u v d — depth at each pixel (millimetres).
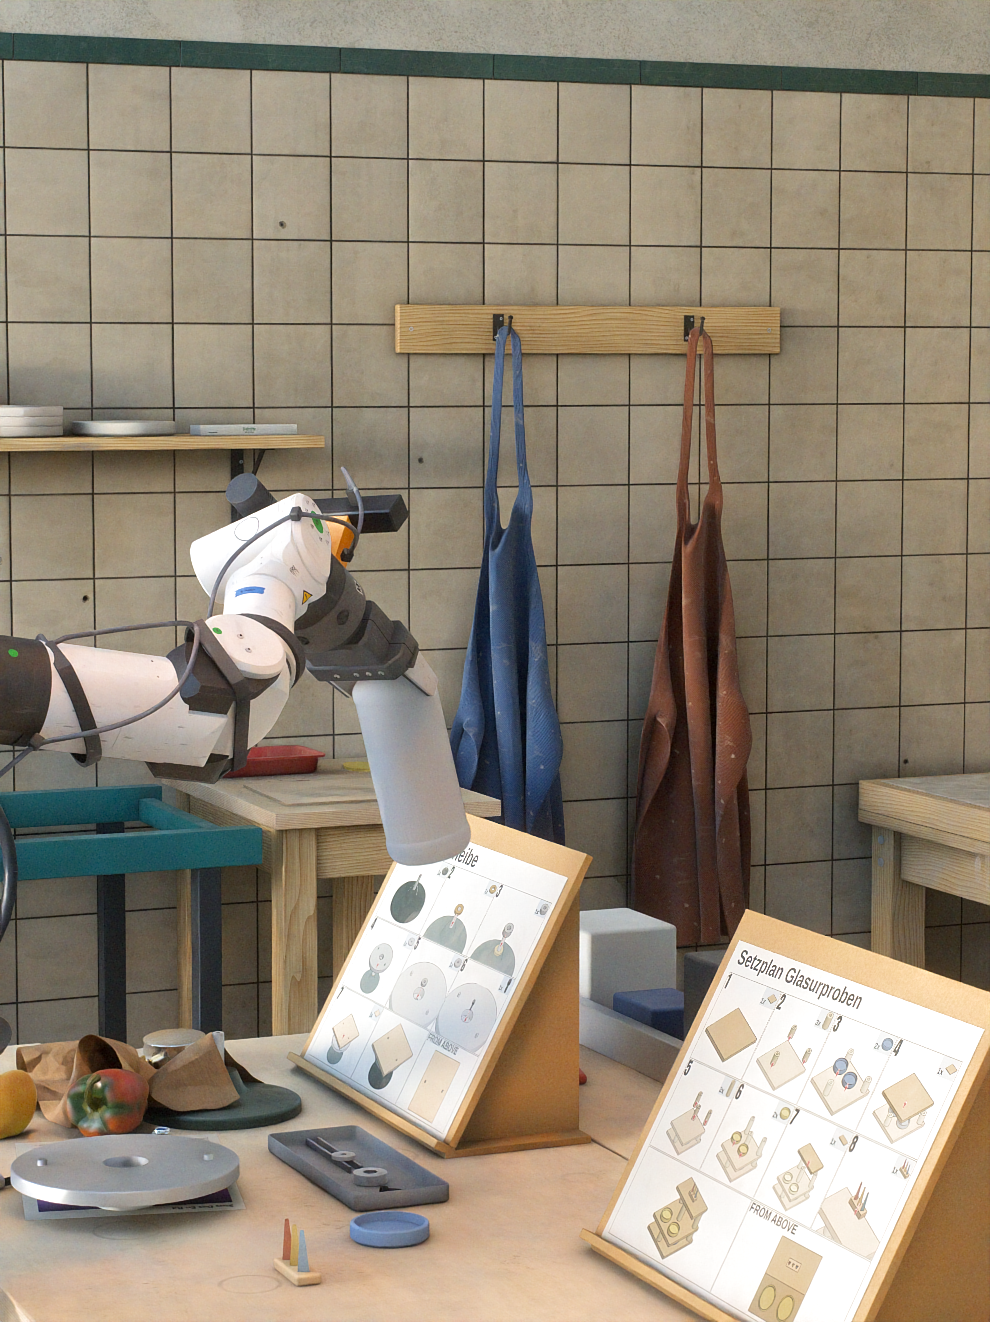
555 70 5870
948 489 6296
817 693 6218
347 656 3031
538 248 5891
